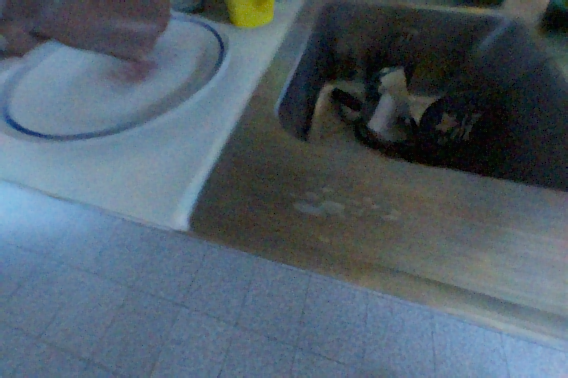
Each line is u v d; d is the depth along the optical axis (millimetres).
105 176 158
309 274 918
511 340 781
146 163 163
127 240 1020
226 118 188
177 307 866
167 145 173
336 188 149
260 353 781
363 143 383
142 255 981
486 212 136
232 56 242
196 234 133
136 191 150
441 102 275
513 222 132
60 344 812
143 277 930
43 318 859
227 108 195
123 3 240
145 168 161
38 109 176
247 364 765
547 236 127
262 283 905
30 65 204
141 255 981
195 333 818
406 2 310
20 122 163
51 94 194
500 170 252
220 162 162
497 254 123
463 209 138
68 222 1079
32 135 152
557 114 205
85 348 803
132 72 214
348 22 348
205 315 849
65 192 151
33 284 928
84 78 212
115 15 245
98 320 850
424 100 424
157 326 834
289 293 882
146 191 150
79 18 228
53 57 216
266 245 128
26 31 234
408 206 140
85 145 175
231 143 172
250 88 211
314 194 147
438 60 362
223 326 828
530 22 268
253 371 755
